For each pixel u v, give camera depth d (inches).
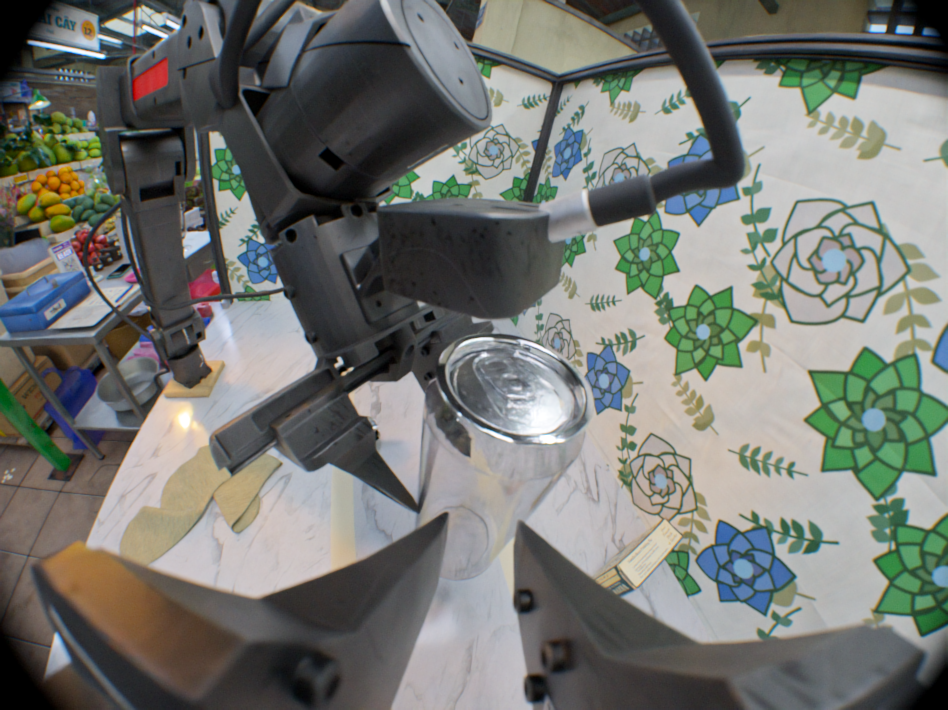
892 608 3.48
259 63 2.77
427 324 6.75
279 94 2.69
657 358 14.91
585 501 15.93
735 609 8.94
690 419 12.87
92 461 28.76
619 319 17.58
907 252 4.32
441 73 2.53
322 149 3.05
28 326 15.82
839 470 6.41
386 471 5.02
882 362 5.34
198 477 11.08
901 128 3.48
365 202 4.45
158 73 3.45
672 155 12.61
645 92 13.24
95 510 24.02
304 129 2.83
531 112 22.05
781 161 7.72
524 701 7.54
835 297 6.75
